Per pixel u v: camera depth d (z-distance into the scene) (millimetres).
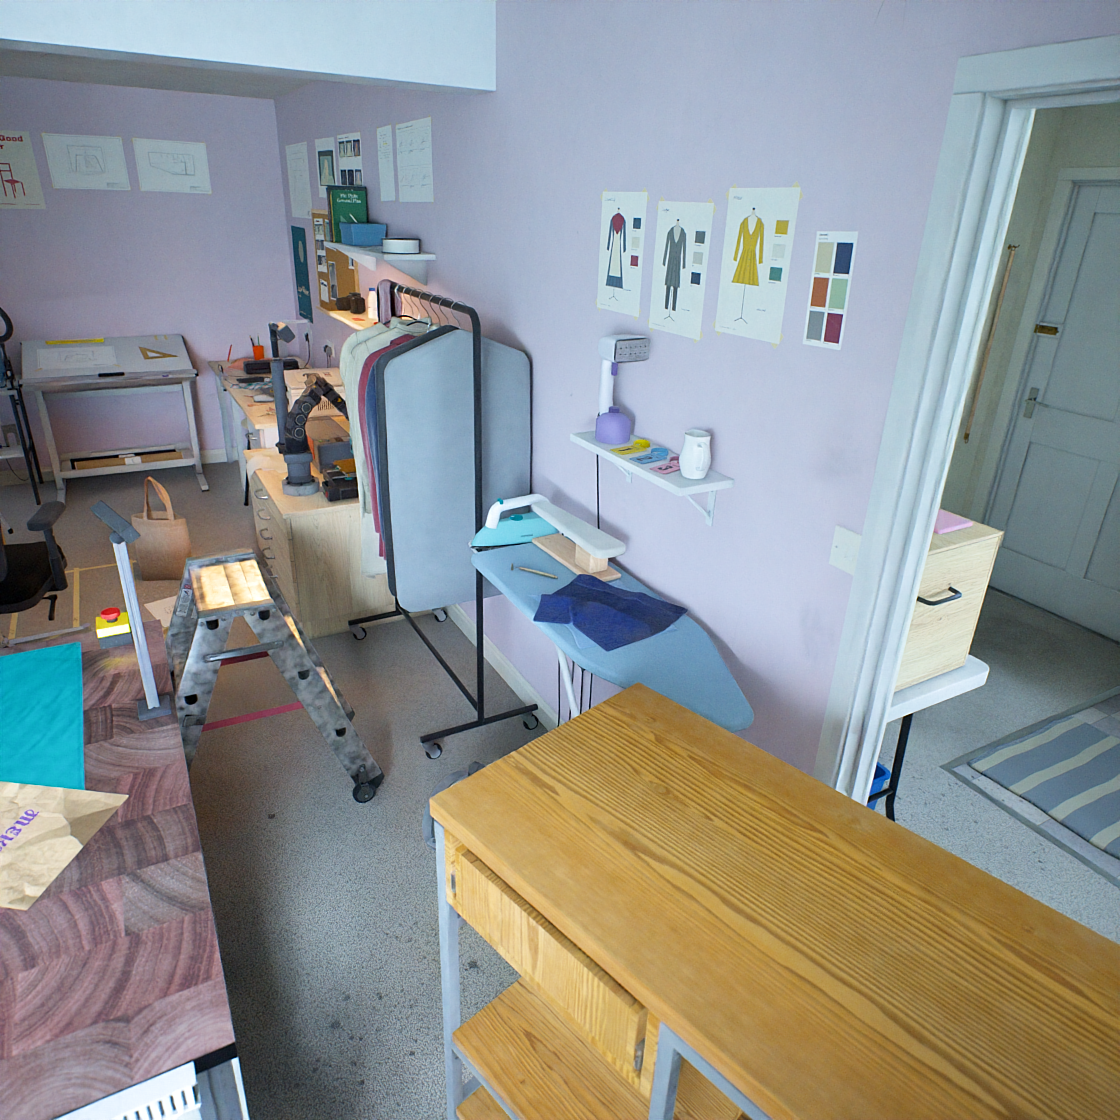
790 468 1684
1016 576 4173
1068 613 3968
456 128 2838
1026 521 4089
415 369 2387
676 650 1869
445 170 2986
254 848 2421
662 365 2015
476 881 1181
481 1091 1534
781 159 1561
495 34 2473
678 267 1891
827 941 1010
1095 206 3548
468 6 2406
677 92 1790
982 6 1177
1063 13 1085
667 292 1944
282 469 3808
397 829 2514
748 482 1807
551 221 2371
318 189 4614
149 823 1353
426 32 2377
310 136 4568
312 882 2309
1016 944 1015
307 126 4587
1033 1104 832
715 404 1861
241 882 2300
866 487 1517
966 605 1997
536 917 1095
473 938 2152
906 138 1320
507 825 1180
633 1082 1017
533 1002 1471
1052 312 3787
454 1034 1409
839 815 1223
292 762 2794
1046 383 3874
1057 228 3636
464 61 2458
